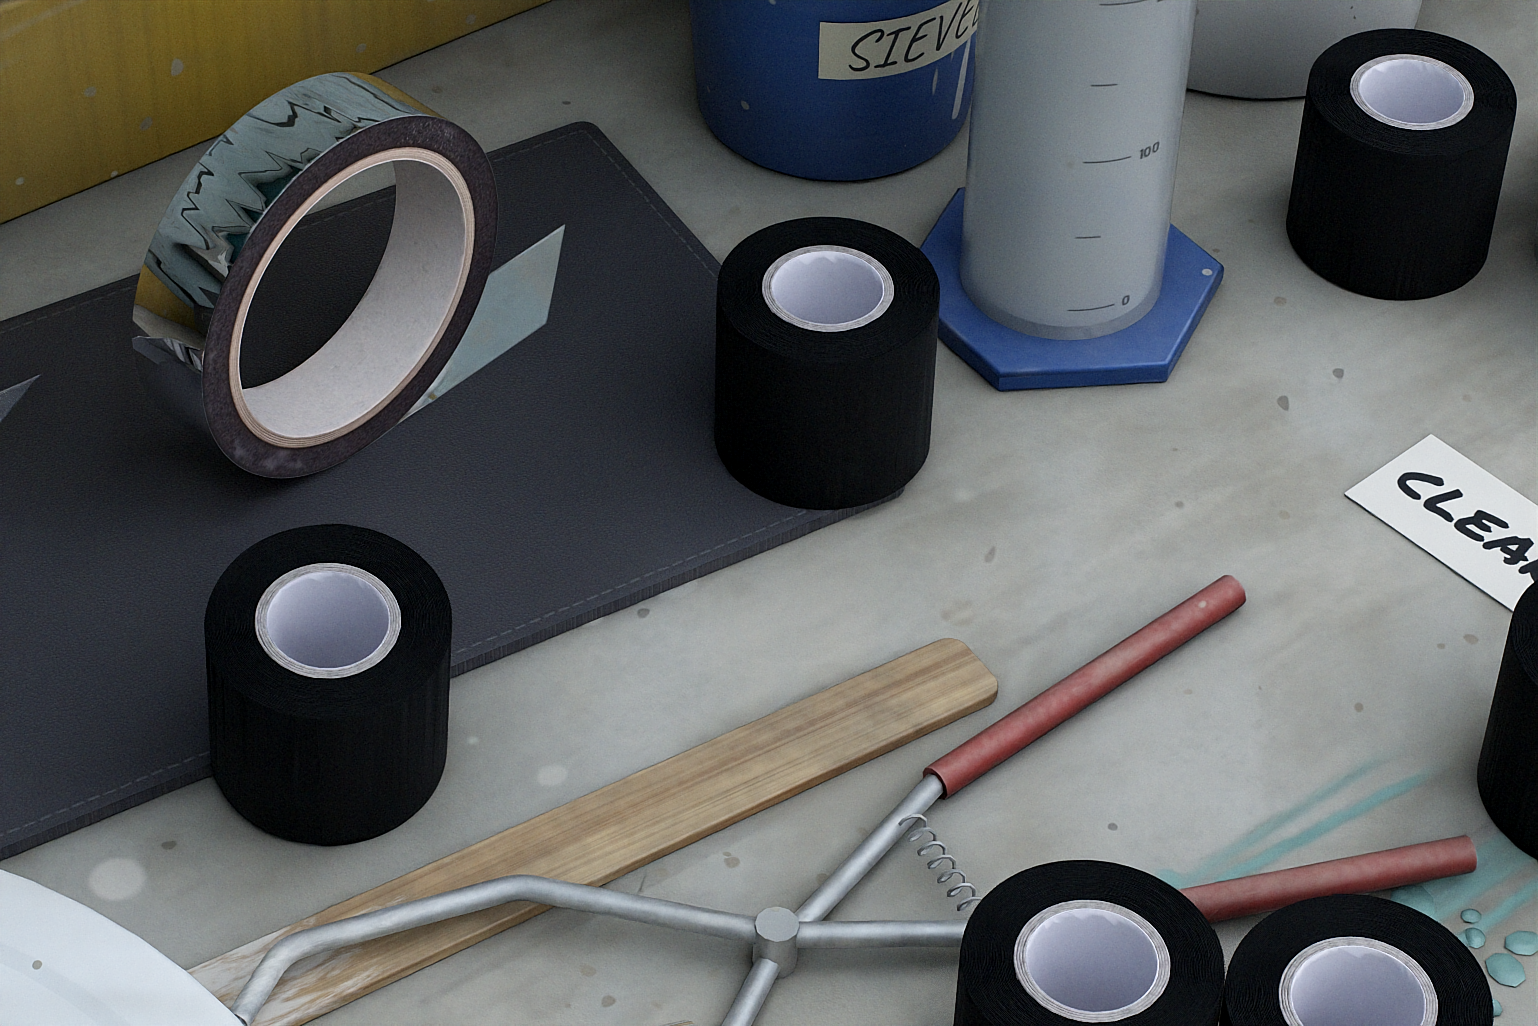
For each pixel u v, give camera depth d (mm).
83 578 925
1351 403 988
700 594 932
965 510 956
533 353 988
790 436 932
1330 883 855
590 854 865
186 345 893
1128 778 891
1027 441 974
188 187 892
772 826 878
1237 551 947
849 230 949
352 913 851
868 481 944
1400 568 944
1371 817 884
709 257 1018
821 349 916
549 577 929
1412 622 930
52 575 926
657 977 845
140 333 904
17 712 893
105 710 894
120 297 1001
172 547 933
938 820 880
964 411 982
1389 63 1012
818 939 840
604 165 1045
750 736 893
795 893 863
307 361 966
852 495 945
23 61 998
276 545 861
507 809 880
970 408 983
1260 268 1026
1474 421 984
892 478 948
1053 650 921
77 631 912
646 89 1078
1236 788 889
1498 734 870
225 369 900
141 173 1046
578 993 841
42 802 872
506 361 986
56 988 594
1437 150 985
